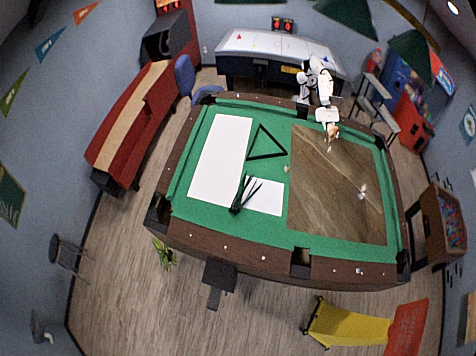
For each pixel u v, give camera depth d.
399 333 0.330
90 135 1.810
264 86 2.267
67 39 0.918
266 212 1.086
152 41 2.514
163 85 2.323
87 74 1.478
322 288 1.109
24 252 0.640
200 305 1.501
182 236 1.016
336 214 1.021
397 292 1.157
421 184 1.720
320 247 0.909
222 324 1.406
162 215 1.295
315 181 1.152
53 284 1.091
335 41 2.222
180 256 1.743
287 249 0.934
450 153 0.923
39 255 0.909
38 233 0.932
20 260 0.544
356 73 2.446
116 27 1.696
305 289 1.474
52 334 0.724
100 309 1.416
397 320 0.393
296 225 1.025
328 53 2.177
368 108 1.702
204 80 3.281
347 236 0.941
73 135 1.483
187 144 1.360
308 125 1.411
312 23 2.178
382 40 1.638
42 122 0.903
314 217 1.034
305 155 1.262
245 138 1.383
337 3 0.345
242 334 1.348
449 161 0.967
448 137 0.951
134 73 2.467
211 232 1.016
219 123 1.492
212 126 1.483
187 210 1.139
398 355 0.257
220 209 1.123
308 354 1.161
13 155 0.488
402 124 2.056
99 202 2.155
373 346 0.976
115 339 1.265
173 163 1.283
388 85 1.916
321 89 0.910
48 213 1.131
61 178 1.353
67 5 0.659
